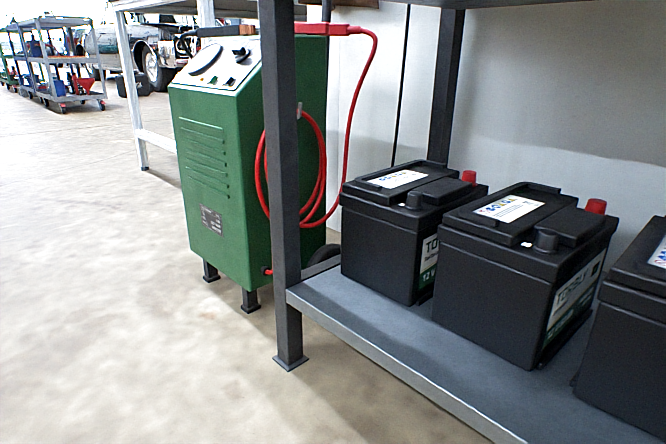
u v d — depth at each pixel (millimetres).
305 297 751
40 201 1775
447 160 1040
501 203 655
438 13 1005
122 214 1640
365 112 1257
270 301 1079
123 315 1019
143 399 775
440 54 941
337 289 776
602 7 770
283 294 788
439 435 706
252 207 893
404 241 684
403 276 707
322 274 828
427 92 1084
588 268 619
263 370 847
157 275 1200
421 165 870
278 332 842
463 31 972
